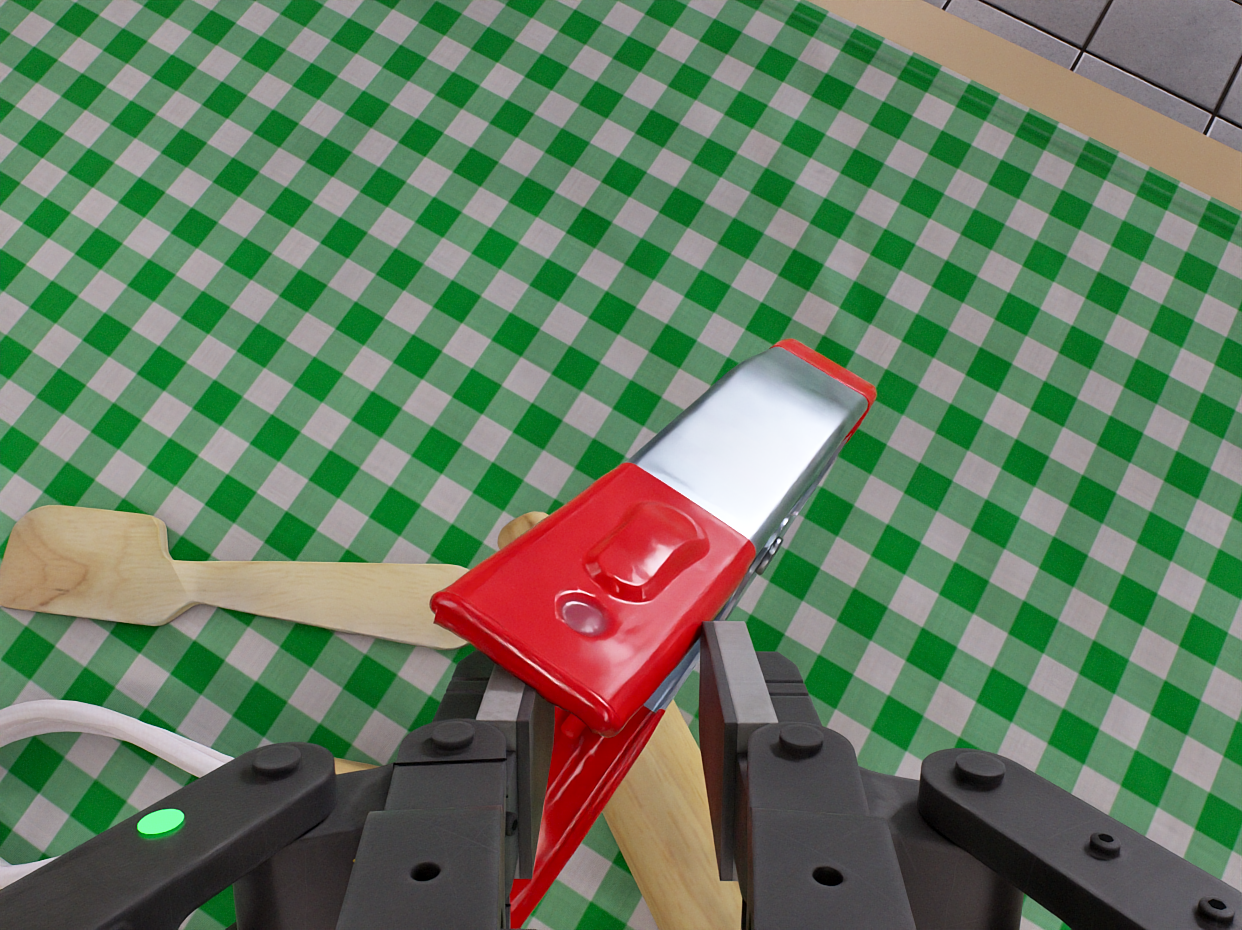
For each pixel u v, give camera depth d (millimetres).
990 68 379
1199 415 335
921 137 368
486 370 339
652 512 161
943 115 371
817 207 358
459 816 82
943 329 344
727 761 112
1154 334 344
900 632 312
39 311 344
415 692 306
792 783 96
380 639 311
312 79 374
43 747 300
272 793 94
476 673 134
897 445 331
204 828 88
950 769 99
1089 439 332
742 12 384
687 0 386
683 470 181
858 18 385
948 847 94
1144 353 342
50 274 349
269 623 312
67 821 294
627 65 377
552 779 211
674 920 258
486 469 328
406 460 329
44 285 347
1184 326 345
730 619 313
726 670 126
